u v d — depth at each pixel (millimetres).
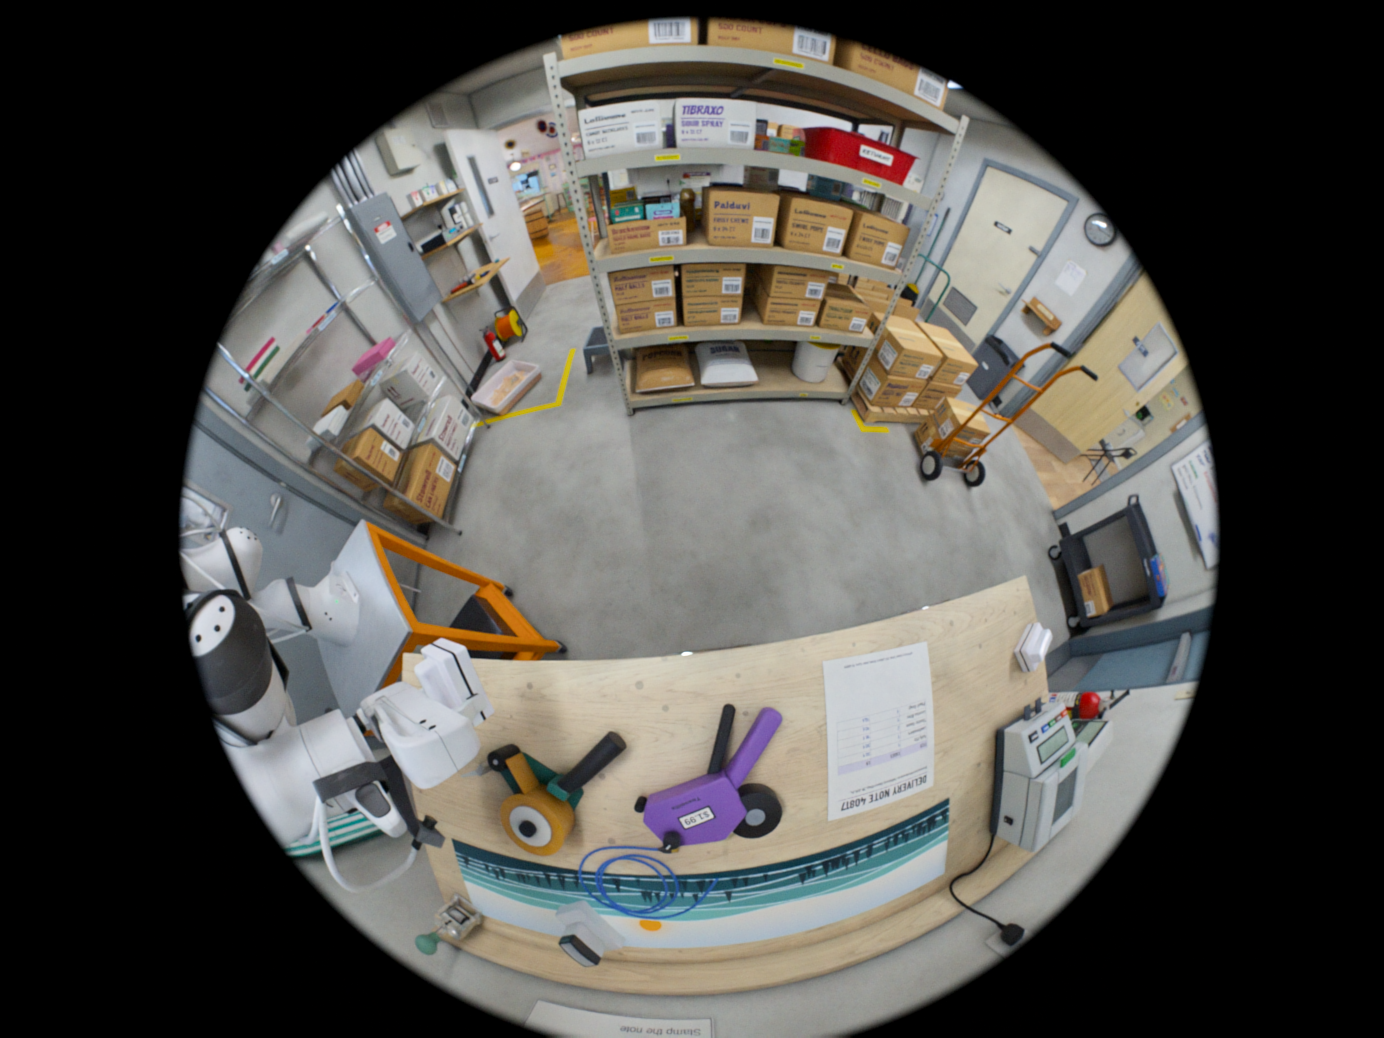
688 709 393
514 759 327
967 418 1196
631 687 405
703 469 1603
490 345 1920
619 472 1602
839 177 538
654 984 140
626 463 1624
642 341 1279
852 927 210
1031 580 1322
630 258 871
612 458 1639
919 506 1524
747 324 1285
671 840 268
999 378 1677
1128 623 669
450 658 230
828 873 271
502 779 335
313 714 472
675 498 1537
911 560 1400
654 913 247
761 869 285
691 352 1847
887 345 1357
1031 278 997
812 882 266
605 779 349
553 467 1627
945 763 330
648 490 1557
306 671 509
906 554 1413
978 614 428
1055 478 1674
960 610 434
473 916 189
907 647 415
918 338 1292
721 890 269
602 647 1262
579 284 2685
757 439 1683
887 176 509
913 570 1379
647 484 1571
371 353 759
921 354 1255
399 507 1129
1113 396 873
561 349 2101
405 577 1255
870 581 1364
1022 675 371
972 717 356
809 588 1358
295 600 262
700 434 1696
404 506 1131
